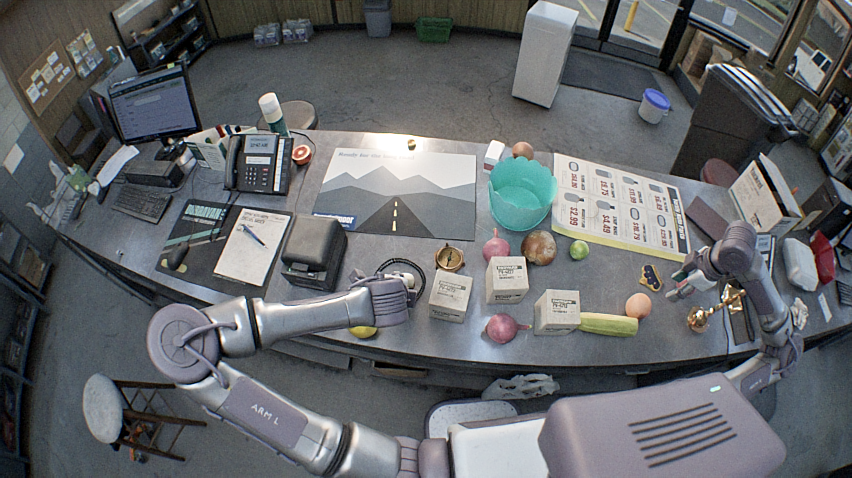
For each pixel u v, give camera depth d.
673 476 0.118
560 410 0.196
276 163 0.958
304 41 3.629
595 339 0.757
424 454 0.350
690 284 0.524
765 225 0.851
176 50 3.449
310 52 3.461
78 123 1.928
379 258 0.877
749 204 0.947
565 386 1.472
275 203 0.968
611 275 0.863
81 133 2.067
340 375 1.560
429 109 2.798
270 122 1.022
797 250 0.813
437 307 0.712
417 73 3.140
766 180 0.930
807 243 0.932
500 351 0.744
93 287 1.599
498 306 0.811
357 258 0.874
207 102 2.950
